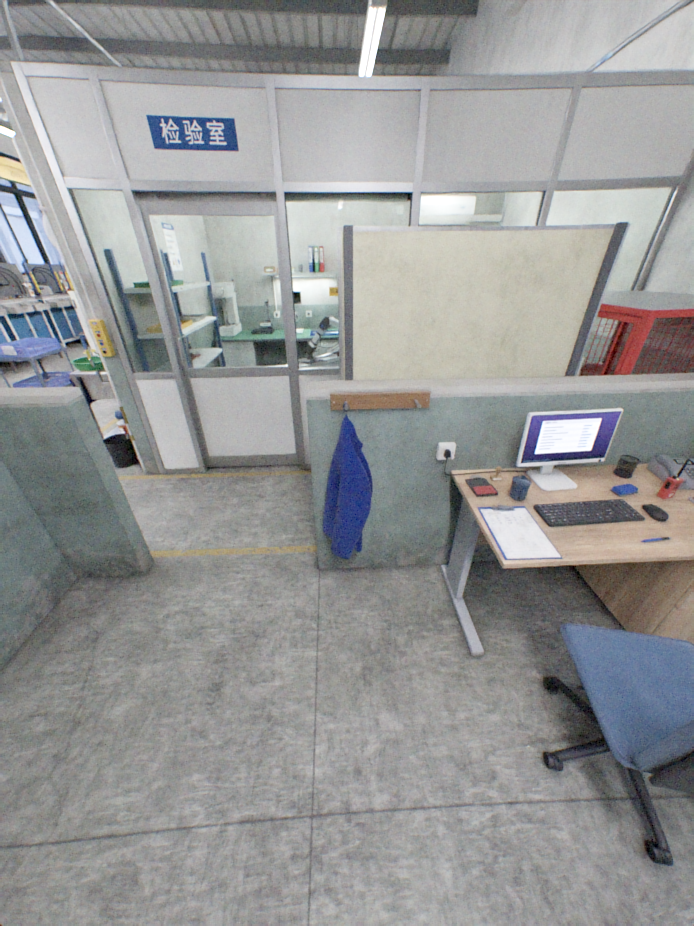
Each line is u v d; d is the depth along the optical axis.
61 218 2.166
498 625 1.818
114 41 6.102
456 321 1.573
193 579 2.099
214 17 5.518
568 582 2.056
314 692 1.540
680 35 2.292
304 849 1.136
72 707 1.501
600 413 1.540
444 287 1.497
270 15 5.469
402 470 1.813
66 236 2.213
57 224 2.180
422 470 1.819
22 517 1.765
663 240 2.395
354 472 1.631
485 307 1.548
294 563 2.212
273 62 6.324
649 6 2.502
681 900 1.050
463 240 1.409
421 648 1.714
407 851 1.131
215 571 2.154
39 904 1.054
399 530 2.031
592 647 1.244
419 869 1.101
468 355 1.657
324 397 1.584
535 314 1.574
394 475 1.826
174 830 1.179
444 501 1.935
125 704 1.505
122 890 1.077
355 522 1.768
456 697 1.517
